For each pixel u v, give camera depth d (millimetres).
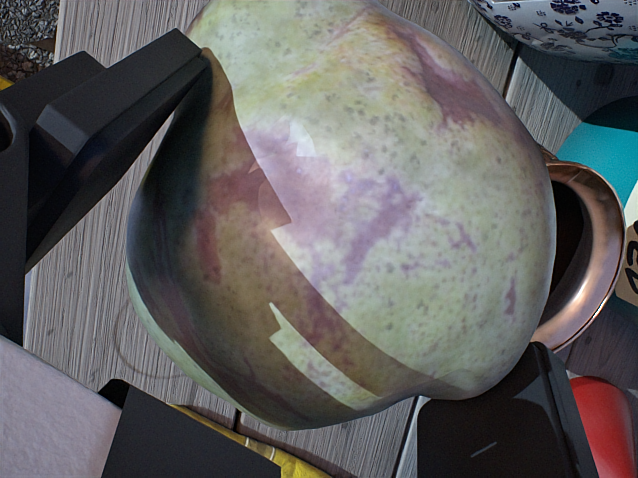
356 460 485
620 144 409
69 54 325
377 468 496
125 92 69
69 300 366
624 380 569
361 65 86
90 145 62
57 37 321
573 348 535
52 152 61
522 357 109
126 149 77
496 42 411
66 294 364
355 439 478
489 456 99
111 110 65
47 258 354
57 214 66
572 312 339
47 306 363
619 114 434
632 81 462
